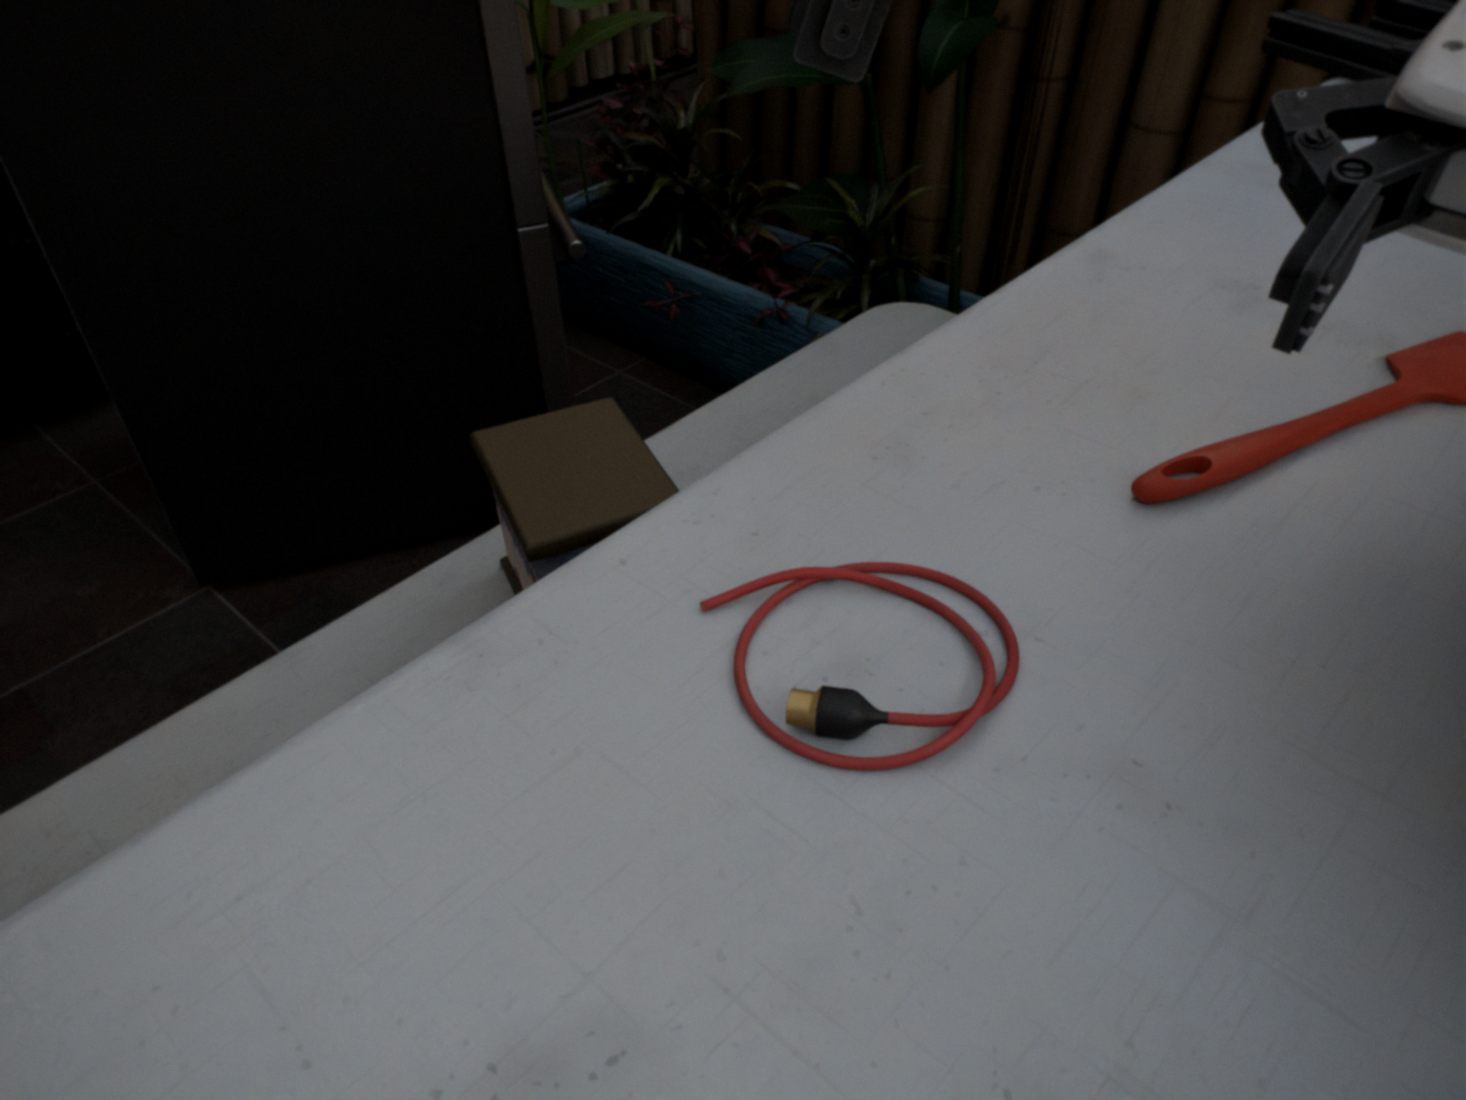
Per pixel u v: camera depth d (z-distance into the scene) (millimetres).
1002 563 413
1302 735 344
